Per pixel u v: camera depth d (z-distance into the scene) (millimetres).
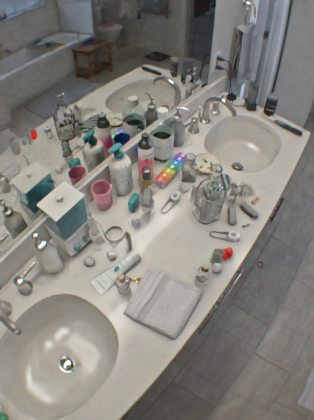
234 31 1245
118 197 1027
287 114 2646
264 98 2460
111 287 825
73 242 833
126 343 724
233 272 853
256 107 1405
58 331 891
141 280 821
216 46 1186
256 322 1603
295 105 2508
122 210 993
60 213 736
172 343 725
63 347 862
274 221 2057
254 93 1290
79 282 832
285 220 2062
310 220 2061
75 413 590
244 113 1362
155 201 1016
